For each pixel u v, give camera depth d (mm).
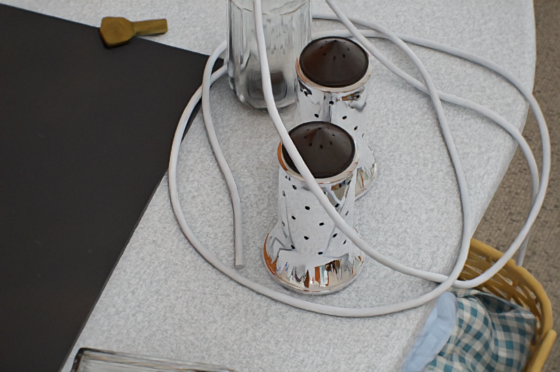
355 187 795
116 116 835
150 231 785
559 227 1906
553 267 1862
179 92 848
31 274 759
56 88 850
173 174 804
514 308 1625
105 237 776
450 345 1606
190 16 898
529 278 1601
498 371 1643
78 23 887
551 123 2031
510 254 840
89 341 737
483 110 837
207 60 866
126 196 795
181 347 735
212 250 776
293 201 714
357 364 729
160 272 766
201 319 747
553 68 2104
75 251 770
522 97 857
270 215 793
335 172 695
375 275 766
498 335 1640
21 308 745
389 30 891
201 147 825
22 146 819
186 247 778
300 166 691
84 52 870
